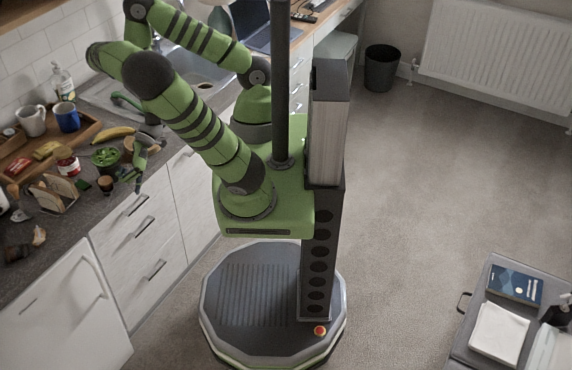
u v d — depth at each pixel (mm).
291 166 1671
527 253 2766
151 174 1897
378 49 3761
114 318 2046
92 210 1728
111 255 1909
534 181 3157
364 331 2421
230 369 2178
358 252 2745
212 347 2160
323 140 1489
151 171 1890
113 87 2230
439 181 3138
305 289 2008
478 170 3215
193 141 1197
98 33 2218
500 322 1941
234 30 2719
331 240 1790
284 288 2272
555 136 3467
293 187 1608
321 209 1675
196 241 2457
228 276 2309
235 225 1512
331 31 3505
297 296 2237
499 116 3607
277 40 1352
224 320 2155
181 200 2199
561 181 3162
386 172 3183
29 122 1916
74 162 1808
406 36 3706
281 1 1280
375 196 3037
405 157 3284
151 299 2287
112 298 2055
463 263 2710
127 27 1584
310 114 1488
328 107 1405
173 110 1119
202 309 2190
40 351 1727
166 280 2342
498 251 2771
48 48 2026
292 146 1744
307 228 1517
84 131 1964
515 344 1877
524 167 3244
